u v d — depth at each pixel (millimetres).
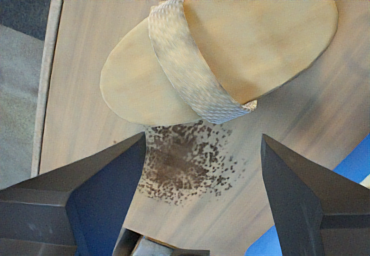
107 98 310
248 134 358
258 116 342
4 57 1541
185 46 235
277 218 150
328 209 101
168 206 457
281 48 250
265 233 443
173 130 373
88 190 123
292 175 129
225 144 372
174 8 239
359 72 290
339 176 122
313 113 326
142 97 302
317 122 332
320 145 348
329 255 95
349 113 318
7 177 2151
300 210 121
